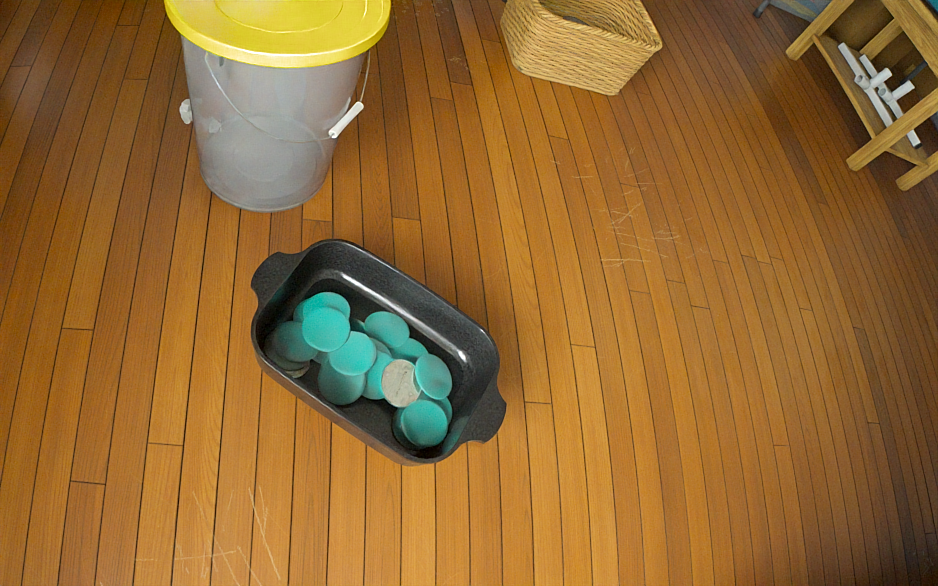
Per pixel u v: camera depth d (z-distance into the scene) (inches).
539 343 37.01
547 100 45.71
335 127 32.02
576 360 36.75
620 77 44.33
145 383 34.65
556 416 35.28
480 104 44.66
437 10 49.25
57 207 38.74
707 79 50.33
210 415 34.19
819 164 47.80
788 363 38.05
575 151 43.69
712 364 37.43
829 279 41.80
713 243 41.62
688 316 38.74
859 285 42.04
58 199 38.99
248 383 34.98
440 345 36.31
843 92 54.67
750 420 36.02
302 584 31.15
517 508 33.11
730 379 37.10
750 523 33.25
